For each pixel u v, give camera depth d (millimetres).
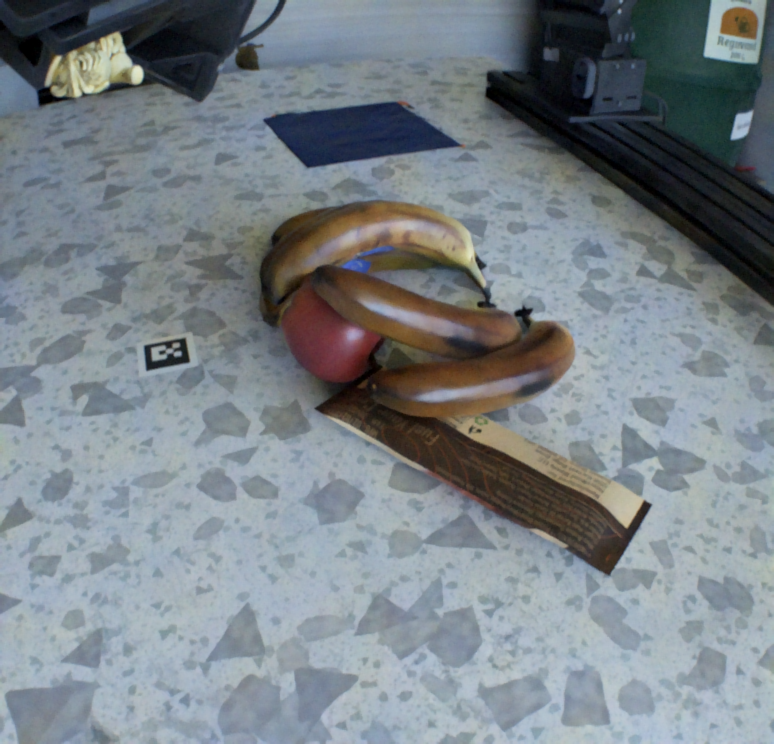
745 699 272
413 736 266
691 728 263
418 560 337
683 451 398
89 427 402
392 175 699
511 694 281
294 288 438
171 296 514
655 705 274
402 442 375
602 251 587
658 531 351
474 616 312
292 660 292
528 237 601
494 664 293
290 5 1587
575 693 281
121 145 776
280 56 1666
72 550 331
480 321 408
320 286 378
